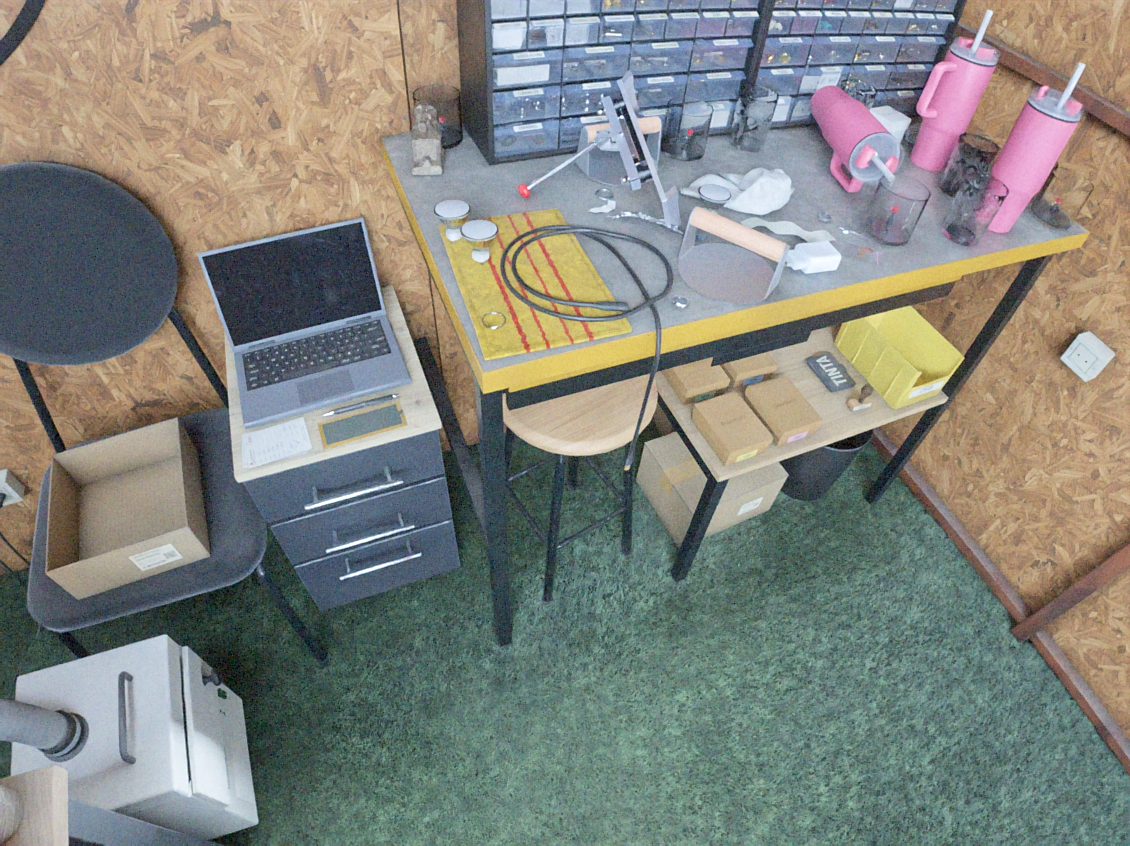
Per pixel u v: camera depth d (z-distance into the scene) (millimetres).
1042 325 1302
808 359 1449
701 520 1360
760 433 1247
